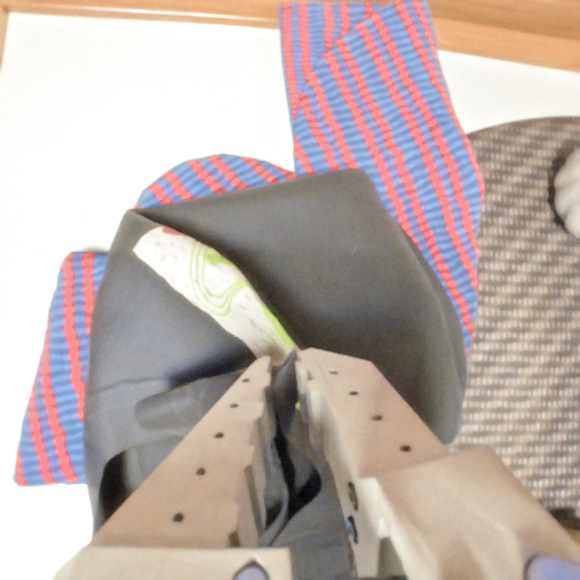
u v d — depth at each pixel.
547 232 0.205
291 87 0.196
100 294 0.152
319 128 0.191
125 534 0.057
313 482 0.169
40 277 0.182
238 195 0.168
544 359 0.198
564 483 0.194
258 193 0.168
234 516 0.060
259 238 0.163
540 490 0.193
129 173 0.190
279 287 0.155
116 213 0.187
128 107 0.192
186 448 0.076
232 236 0.163
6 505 0.172
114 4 0.190
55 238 0.184
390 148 0.190
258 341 0.130
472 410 0.194
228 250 0.161
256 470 0.076
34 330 0.180
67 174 0.187
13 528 0.171
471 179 0.187
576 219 0.181
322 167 0.189
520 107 0.212
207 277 0.134
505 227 0.203
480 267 0.200
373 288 0.155
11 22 0.191
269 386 0.096
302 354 0.107
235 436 0.078
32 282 0.181
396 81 0.191
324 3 0.194
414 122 0.187
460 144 0.186
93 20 0.194
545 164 0.209
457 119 0.188
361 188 0.172
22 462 0.159
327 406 0.087
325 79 0.192
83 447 0.149
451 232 0.193
